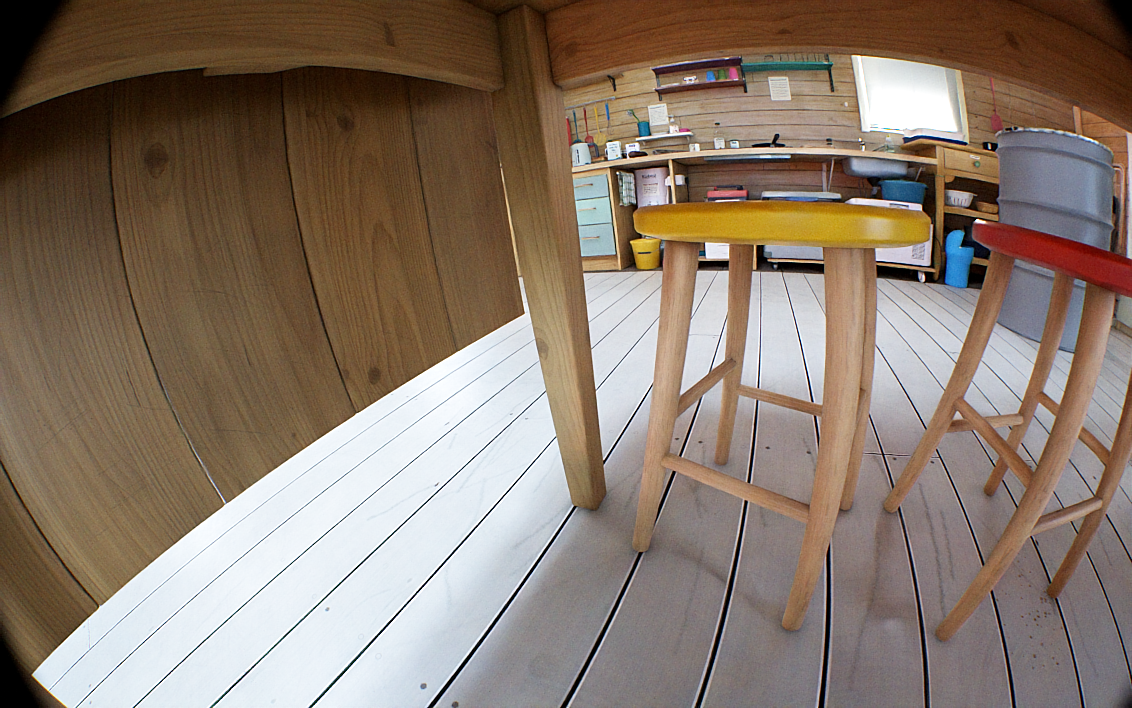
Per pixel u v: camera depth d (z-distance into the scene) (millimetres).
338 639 369
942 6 137
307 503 650
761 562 442
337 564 501
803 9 216
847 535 440
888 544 399
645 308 1637
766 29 245
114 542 113
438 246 440
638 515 474
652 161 2189
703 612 393
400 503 647
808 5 212
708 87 2205
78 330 98
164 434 170
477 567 502
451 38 261
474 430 873
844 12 199
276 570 472
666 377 382
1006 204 823
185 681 217
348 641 369
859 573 377
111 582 99
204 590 392
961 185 1632
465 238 482
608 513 583
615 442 764
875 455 574
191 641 286
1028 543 272
